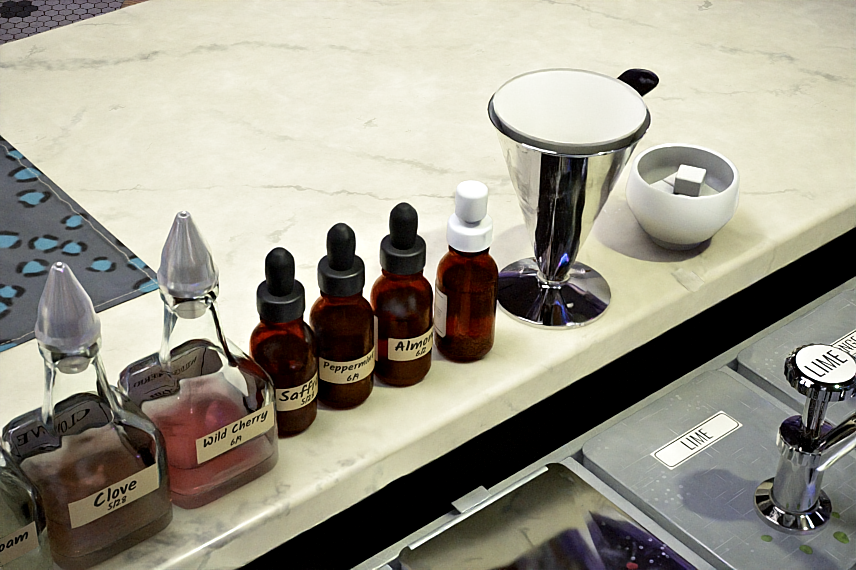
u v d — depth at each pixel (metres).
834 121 1.034
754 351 0.921
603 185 0.791
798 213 0.941
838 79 1.083
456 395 0.791
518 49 1.107
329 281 0.736
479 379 0.802
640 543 0.788
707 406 0.879
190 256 0.663
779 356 0.918
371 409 0.780
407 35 1.120
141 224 0.910
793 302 1.678
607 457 0.841
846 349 0.925
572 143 0.760
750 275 0.914
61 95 1.033
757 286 1.606
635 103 0.803
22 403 0.776
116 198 0.932
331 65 1.079
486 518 0.800
